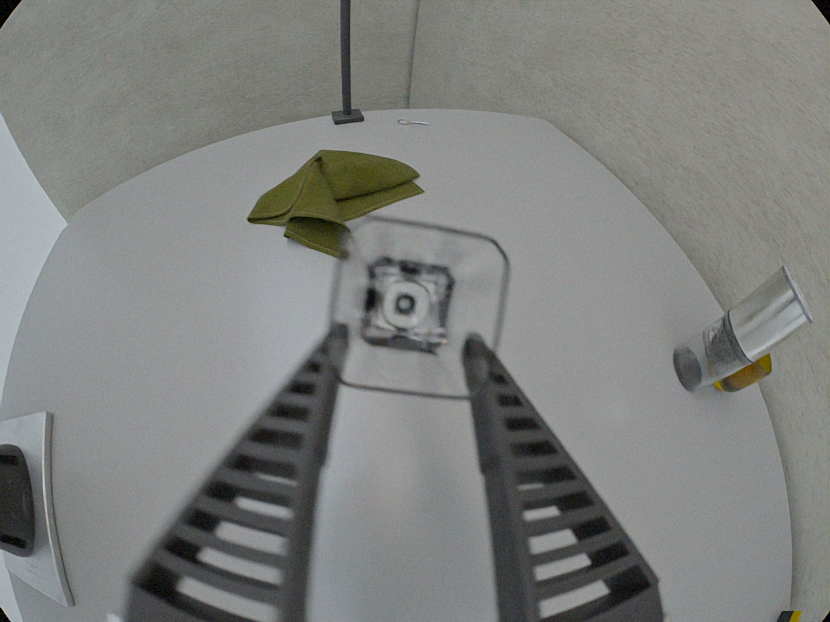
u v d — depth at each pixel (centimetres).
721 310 31.7
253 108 131.8
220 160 37.9
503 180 38.6
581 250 32.4
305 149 39.5
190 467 15.8
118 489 12.7
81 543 7.7
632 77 35.5
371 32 113.6
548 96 62.0
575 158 49.1
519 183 38.8
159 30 55.0
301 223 28.5
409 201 33.3
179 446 16.5
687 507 16.0
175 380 19.2
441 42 100.2
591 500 5.3
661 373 24.1
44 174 62.5
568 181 42.2
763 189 19.5
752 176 20.8
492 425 7.1
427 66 123.1
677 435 20.3
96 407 15.7
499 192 36.6
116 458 14.1
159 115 100.3
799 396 16.3
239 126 138.0
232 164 37.0
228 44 87.5
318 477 6.1
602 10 30.1
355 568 14.2
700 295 32.4
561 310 26.9
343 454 18.5
